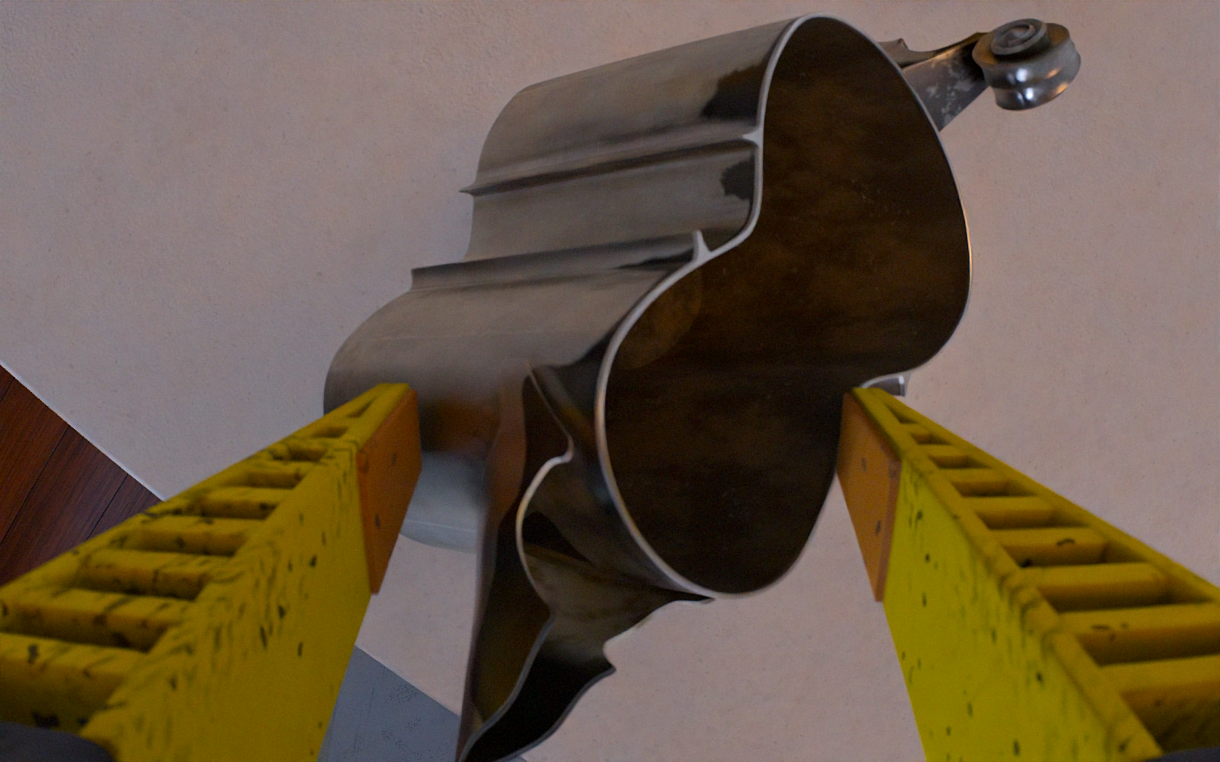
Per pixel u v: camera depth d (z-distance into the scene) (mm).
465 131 268
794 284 192
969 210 274
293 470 101
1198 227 276
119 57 261
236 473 99
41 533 1156
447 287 161
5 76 261
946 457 106
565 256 140
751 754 295
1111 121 271
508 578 118
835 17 139
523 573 116
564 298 130
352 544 107
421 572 284
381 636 286
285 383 276
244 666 75
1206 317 280
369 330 160
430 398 138
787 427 148
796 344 181
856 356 166
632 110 149
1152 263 277
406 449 129
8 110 262
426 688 289
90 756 52
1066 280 277
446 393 135
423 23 263
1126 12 266
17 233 267
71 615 70
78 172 266
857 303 179
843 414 133
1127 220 275
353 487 108
